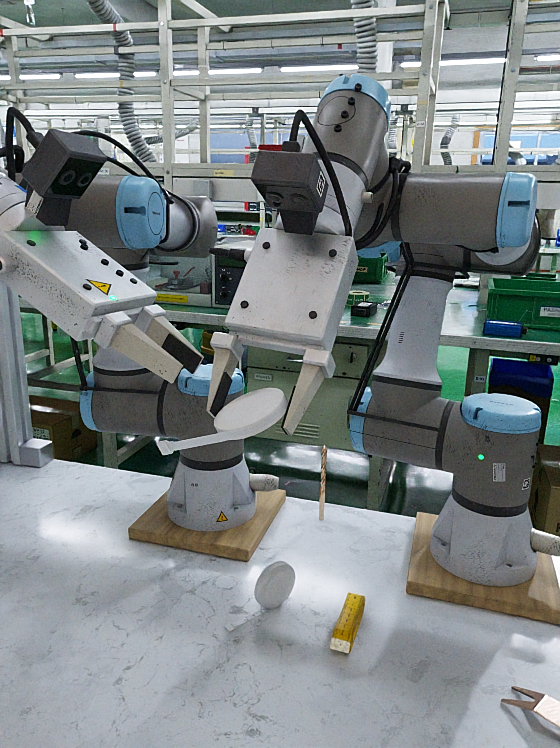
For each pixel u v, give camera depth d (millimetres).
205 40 2751
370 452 772
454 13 2717
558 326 1877
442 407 728
